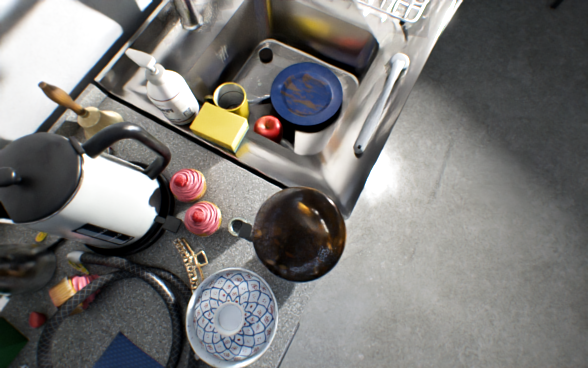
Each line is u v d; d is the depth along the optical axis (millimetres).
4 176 329
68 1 524
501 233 1427
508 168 1527
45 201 342
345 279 1368
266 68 843
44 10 498
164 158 505
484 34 1788
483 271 1375
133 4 641
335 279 1368
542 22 1813
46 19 507
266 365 482
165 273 510
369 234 1430
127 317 505
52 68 553
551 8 1846
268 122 721
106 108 629
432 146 1568
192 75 674
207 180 579
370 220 1450
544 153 1551
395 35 683
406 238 1423
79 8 546
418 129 1598
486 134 1587
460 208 1466
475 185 1501
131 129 403
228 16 703
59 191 346
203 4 715
